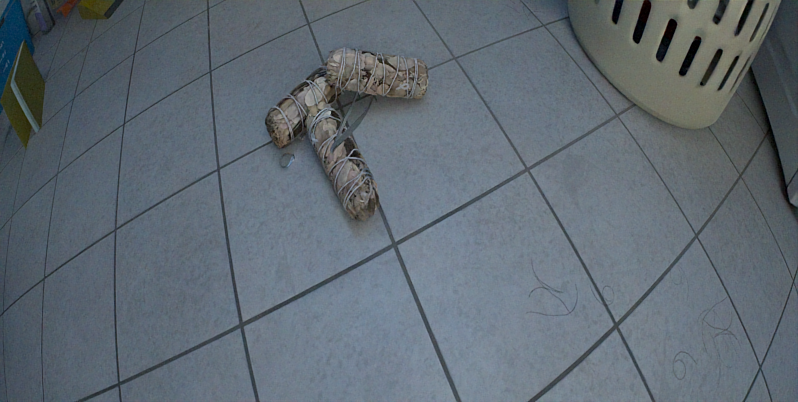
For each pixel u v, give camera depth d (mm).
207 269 434
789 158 428
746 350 340
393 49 617
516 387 363
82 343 374
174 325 397
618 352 370
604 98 560
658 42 452
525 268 427
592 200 467
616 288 407
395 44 623
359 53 504
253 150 525
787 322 340
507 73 584
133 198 490
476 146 514
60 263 432
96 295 410
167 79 620
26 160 554
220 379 369
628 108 549
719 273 400
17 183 523
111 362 367
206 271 433
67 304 399
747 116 548
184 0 762
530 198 472
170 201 485
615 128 527
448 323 400
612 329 384
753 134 524
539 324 394
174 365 373
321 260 439
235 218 469
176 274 430
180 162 519
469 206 469
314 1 701
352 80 502
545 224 453
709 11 365
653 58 473
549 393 357
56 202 492
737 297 379
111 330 388
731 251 413
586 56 608
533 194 475
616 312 393
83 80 663
